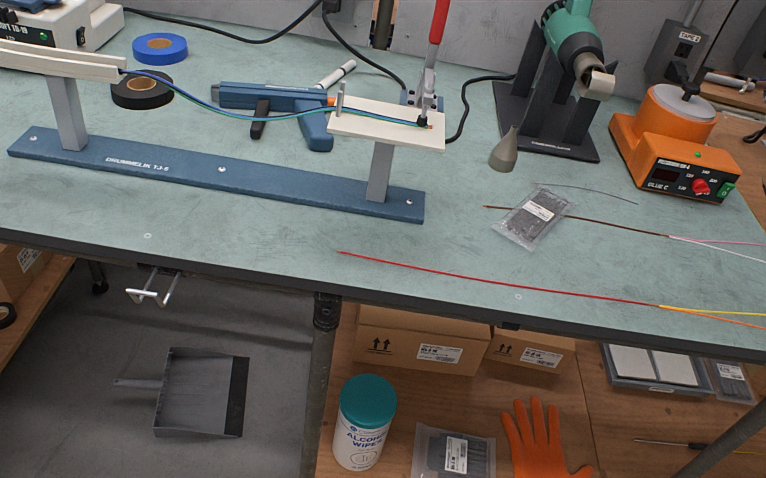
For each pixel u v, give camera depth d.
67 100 0.593
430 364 1.274
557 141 0.855
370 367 1.274
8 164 0.618
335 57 0.971
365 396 0.990
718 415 1.330
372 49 1.024
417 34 0.995
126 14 0.977
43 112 0.707
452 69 1.016
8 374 1.341
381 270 0.592
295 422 1.395
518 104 0.930
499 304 0.583
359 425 0.955
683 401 1.348
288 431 1.374
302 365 1.524
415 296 0.572
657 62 0.944
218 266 0.561
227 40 0.952
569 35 0.762
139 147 0.666
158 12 1.002
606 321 0.591
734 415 1.338
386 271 0.592
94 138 0.666
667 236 0.728
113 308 1.556
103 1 0.885
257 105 0.764
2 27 0.724
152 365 1.444
